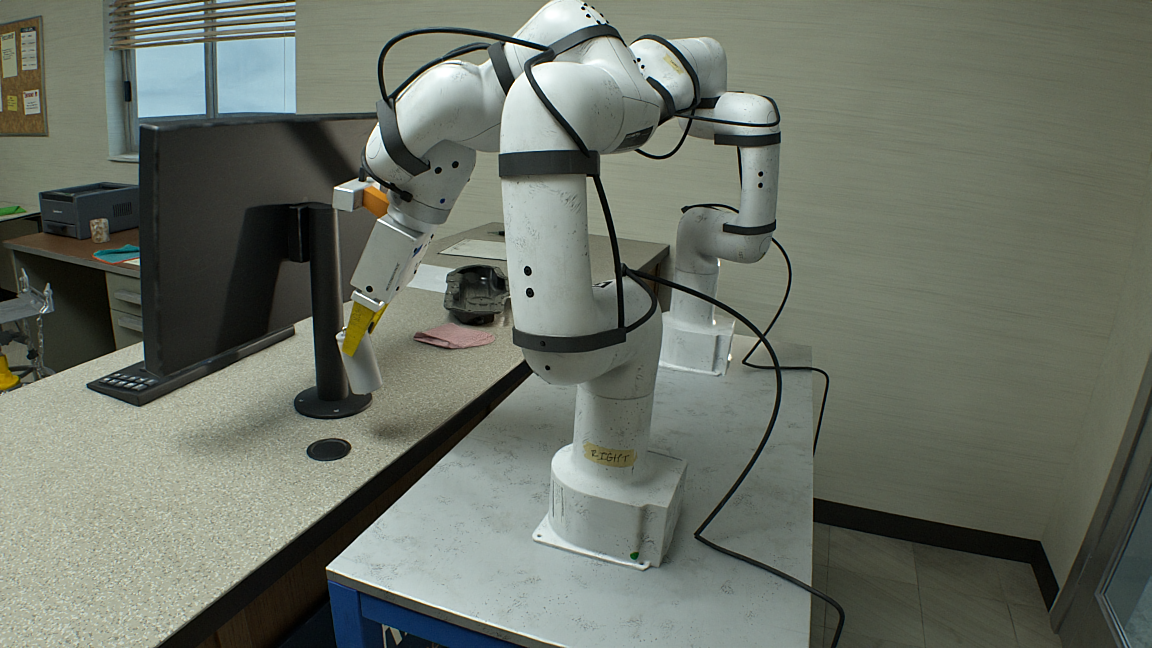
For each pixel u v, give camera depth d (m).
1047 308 1.892
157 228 0.703
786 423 1.010
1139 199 1.703
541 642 0.571
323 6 2.521
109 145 3.221
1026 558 2.103
